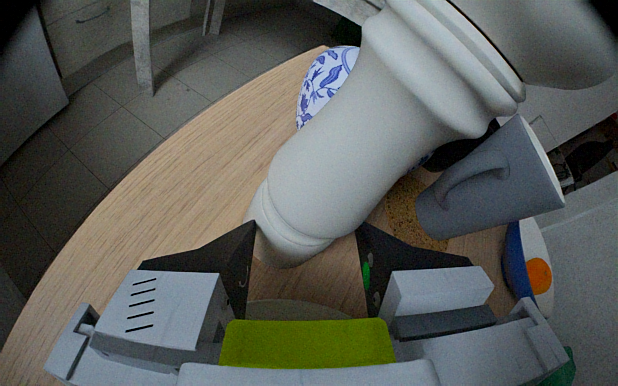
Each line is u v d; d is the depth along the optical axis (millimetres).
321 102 148
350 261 192
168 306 61
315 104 153
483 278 71
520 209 143
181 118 953
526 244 333
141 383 50
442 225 211
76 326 59
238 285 95
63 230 608
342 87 66
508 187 141
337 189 84
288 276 167
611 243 226
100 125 767
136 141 830
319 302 170
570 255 306
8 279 428
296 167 88
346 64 142
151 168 147
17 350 69
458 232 206
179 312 60
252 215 135
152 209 140
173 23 984
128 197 134
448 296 68
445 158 249
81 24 478
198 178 160
